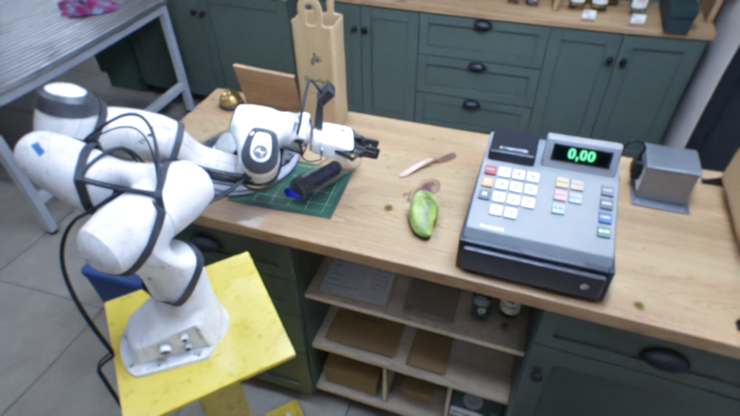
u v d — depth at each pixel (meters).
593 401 1.379
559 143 1.209
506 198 1.190
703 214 1.353
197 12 3.106
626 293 1.161
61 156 0.924
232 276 1.252
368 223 1.336
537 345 1.294
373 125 1.687
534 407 1.471
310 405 1.947
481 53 2.791
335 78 1.535
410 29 2.833
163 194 0.890
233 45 3.182
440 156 1.555
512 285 1.179
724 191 1.356
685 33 2.409
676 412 1.298
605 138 2.886
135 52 3.462
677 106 2.897
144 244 0.858
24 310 2.295
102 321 2.244
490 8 2.687
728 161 2.105
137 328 1.048
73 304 2.314
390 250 1.263
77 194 0.909
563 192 1.178
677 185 1.340
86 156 0.924
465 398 1.779
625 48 2.550
